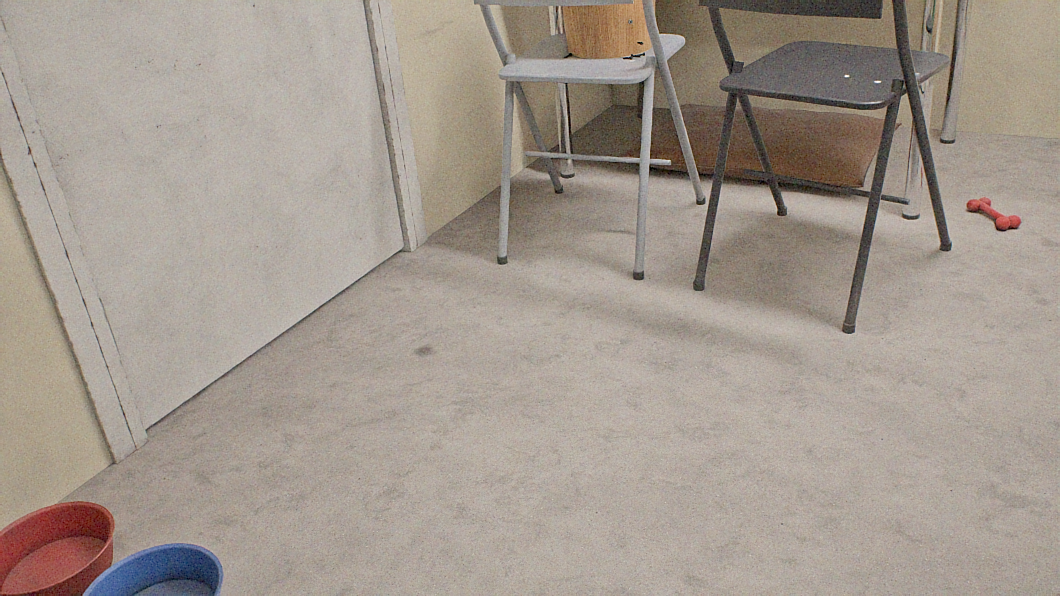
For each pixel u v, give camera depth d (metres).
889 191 2.512
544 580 1.405
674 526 1.480
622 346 1.957
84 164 1.613
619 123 3.197
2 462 1.569
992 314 1.935
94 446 1.720
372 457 1.705
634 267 2.202
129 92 1.666
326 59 2.082
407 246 2.445
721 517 1.488
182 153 1.787
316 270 2.168
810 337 1.922
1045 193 2.414
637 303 2.108
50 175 1.545
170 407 1.864
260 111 1.940
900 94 1.805
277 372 1.991
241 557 1.508
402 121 2.326
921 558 1.376
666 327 2.007
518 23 2.740
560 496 1.566
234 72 1.864
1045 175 2.511
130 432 1.771
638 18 2.172
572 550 1.454
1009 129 2.778
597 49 2.198
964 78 2.775
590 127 3.188
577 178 2.795
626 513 1.516
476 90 2.609
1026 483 1.493
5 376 1.548
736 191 2.604
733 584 1.365
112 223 1.680
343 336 2.099
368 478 1.653
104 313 1.678
